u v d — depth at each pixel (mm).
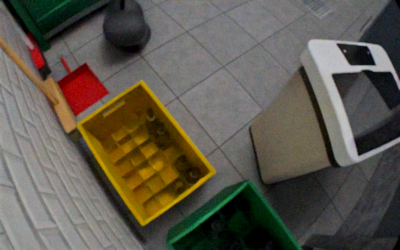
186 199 923
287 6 1319
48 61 1194
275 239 677
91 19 1293
